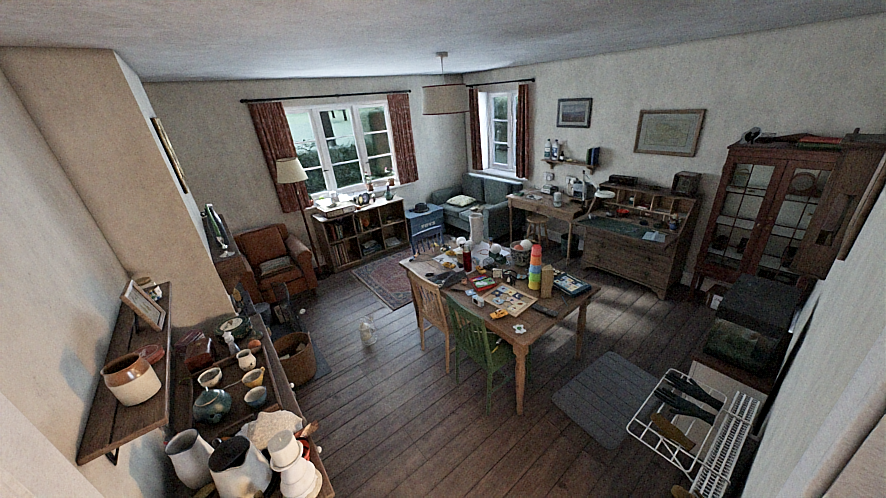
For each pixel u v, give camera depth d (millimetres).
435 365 2771
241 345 1871
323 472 1198
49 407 801
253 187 3820
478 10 1228
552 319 2087
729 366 1700
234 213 3775
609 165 3839
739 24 2147
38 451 495
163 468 1236
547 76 4086
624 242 3499
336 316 3499
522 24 1562
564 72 3898
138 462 1085
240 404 1488
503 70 4576
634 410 2258
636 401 2320
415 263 2912
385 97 4521
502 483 1910
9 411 475
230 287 2157
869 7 1905
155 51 1587
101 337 1182
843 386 517
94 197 1565
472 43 2053
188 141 3335
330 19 1202
